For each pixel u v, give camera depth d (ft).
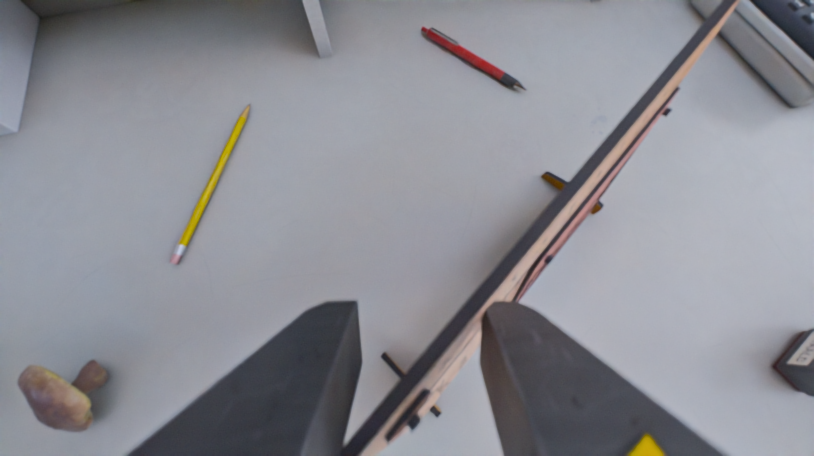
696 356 0.759
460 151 0.965
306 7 0.927
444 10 1.182
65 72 1.084
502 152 0.963
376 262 0.844
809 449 0.692
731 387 0.736
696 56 0.454
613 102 1.028
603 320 0.789
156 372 0.753
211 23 1.164
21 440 0.705
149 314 0.800
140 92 1.052
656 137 0.979
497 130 0.991
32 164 0.956
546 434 0.174
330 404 0.218
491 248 0.856
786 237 0.863
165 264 0.845
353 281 0.827
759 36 1.029
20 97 1.029
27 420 0.719
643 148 0.966
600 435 0.173
